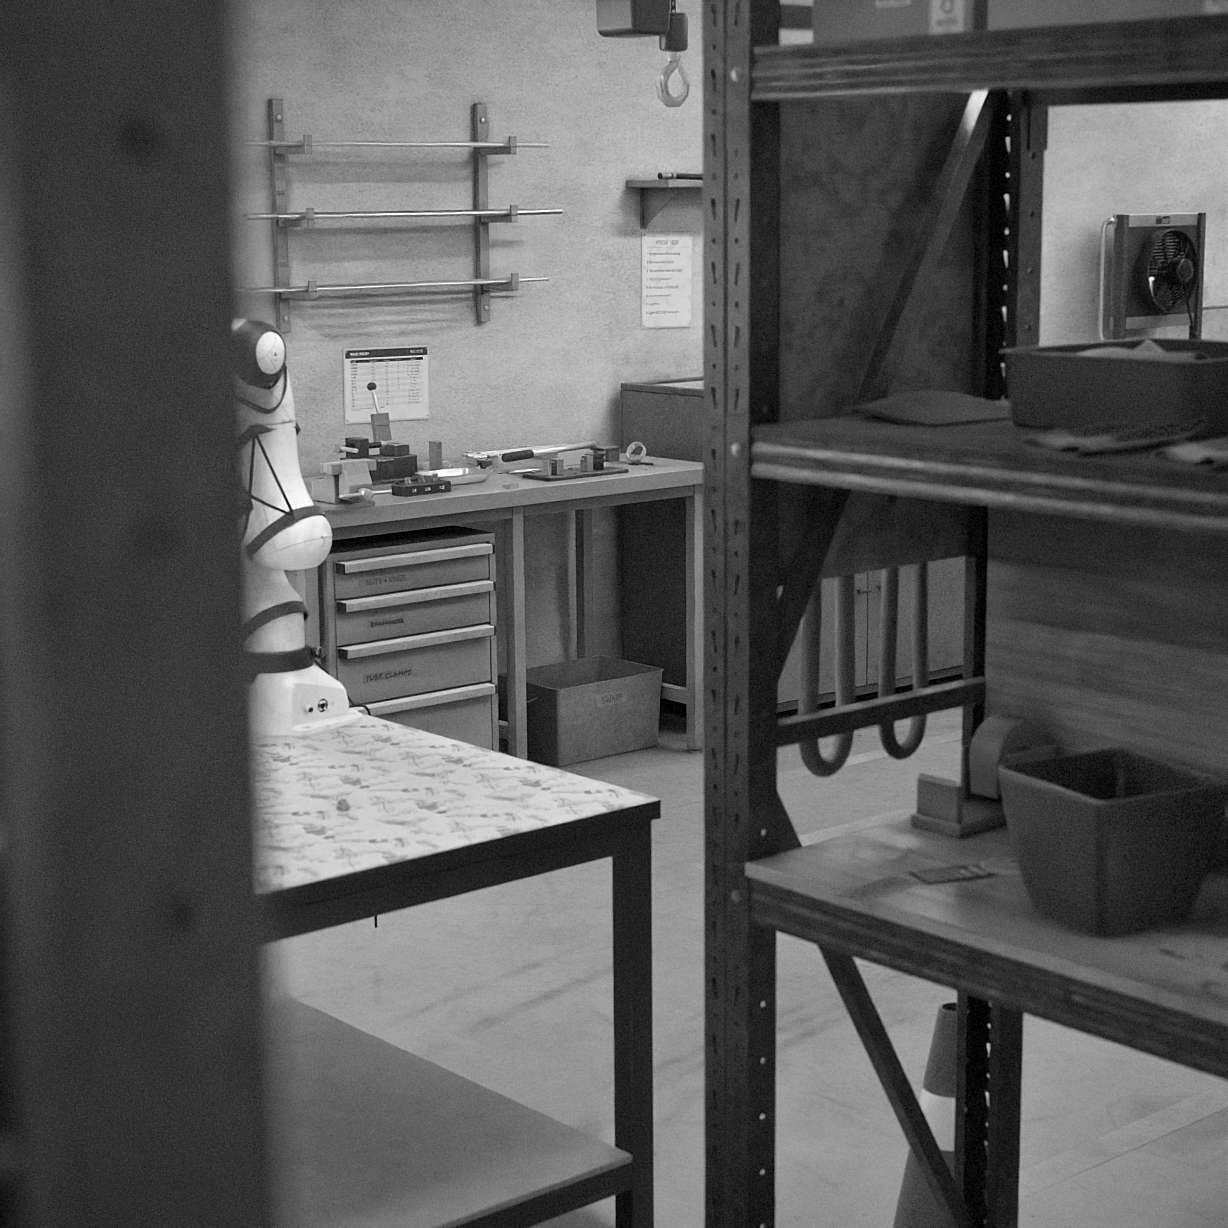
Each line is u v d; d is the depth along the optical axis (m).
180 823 0.454
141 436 0.438
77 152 0.421
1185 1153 4.139
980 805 3.056
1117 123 8.982
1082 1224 3.861
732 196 2.749
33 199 0.417
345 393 6.809
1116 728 3.015
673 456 7.297
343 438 6.829
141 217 0.431
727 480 2.813
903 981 5.044
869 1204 3.944
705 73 2.758
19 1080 0.457
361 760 3.762
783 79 2.664
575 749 6.959
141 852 0.450
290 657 3.936
